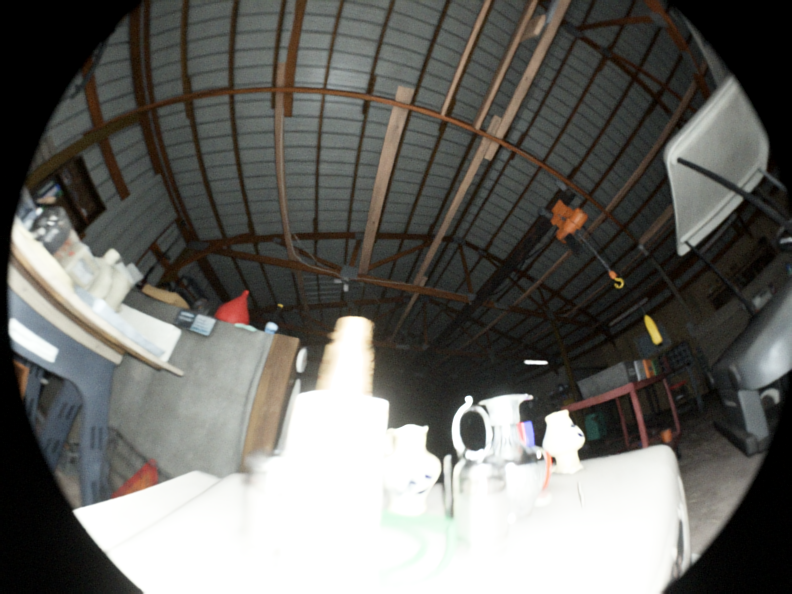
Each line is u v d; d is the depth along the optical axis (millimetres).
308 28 1042
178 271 2341
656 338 816
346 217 3622
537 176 3214
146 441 379
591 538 59
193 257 2424
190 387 638
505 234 4371
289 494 72
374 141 2595
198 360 726
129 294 688
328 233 3634
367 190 3285
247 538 61
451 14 1141
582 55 1280
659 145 1022
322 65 1497
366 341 153
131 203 1180
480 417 6791
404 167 3096
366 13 1047
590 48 1112
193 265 2860
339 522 63
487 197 3858
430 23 1254
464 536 101
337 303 5579
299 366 952
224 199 2441
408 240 4586
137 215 1337
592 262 3849
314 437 89
